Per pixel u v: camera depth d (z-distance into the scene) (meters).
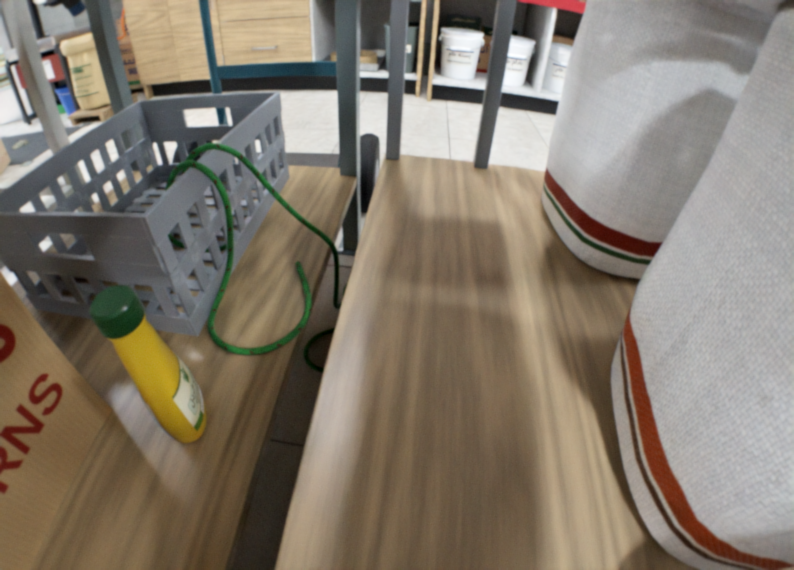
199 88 1.878
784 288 0.127
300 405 0.576
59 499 0.264
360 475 0.264
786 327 0.125
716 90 0.256
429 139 1.365
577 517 0.238
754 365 0.142
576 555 0.218
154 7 1.502
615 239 0.395
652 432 0.219
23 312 0.233
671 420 0.200
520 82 1.690
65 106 1.730
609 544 0.221
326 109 1.606
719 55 0.235
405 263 0.442
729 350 0.162
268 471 0.494
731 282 0.165
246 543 0.418
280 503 0.462
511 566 0.216
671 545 0.196
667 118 0.292
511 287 0.418
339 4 0.509
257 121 0.529
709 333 0.179
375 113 1.571
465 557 0.221
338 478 0.262
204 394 0.371
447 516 0.243
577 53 0.388
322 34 1.748
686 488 0.178
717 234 0.184
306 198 0.658
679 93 0.273
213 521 0.279
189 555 0.255
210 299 0.453
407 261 0.445
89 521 0.260
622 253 0.402
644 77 0.288
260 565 0.399
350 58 0.569
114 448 0.315
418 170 0.619
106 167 0.558
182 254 0.386
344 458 0.274
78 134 1.525
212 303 0.460
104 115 1.611
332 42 1.957
